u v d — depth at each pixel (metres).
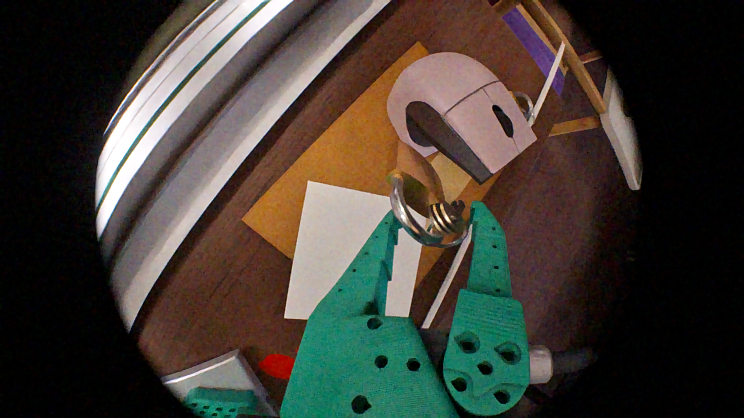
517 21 0.558
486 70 0.169
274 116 0.184
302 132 0.203
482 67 0.170
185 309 0.179
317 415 0.055
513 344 0.054
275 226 0.196
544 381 0.057
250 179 0.192
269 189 0.193
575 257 1.563
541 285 1.449
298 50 0.187
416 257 0.236
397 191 0.104
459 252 0.254
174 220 0.165
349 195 0.212
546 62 0.602
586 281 1.640
